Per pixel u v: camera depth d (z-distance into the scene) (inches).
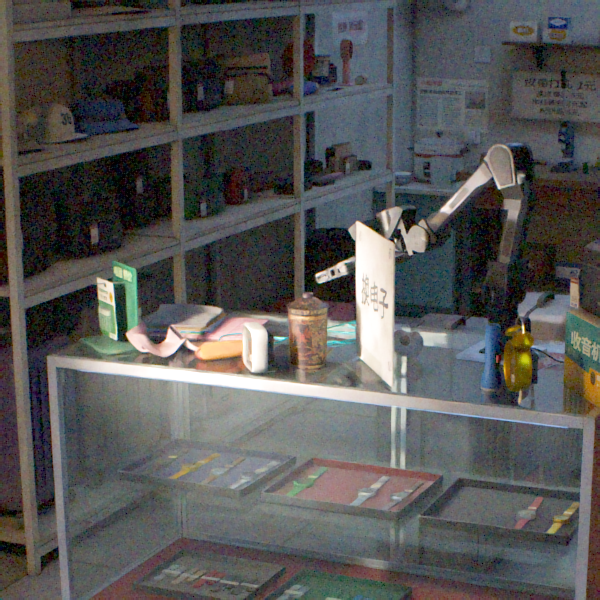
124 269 132.84
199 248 247.09
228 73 227.77
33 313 199.51
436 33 314.37
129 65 219.69
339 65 285.48
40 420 189.08
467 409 119.35
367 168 271.11
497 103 314.38
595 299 117.60
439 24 313.51
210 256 249.74
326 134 284.66
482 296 129.73
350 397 122.80
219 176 227.18
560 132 299.09
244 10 214.95
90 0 187.86
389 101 269.24
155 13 193.60
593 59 303.97
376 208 309.86
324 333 127.14
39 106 186.78
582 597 120.62
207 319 139.88
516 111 312.73
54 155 178.31
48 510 197.44
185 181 221.95
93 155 185.76
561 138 299.38
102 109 195.11
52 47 201.47
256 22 253.11
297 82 234.65
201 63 219.47
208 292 251.99
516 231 126.90
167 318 140.73
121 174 213.06
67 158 180.74
